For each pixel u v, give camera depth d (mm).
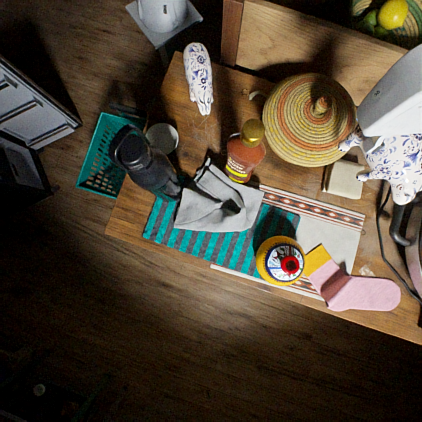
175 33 699
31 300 1253
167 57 835
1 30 1379
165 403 1213
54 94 1344
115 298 1255
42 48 1368
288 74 488
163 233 461
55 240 1279
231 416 1208
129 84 1349
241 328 1243
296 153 391
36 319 1245
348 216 467
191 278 1264
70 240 1279
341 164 448
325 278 454
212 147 478
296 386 1220
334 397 1215
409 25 485
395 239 412
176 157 477
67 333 1241
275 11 364
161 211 463
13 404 1036
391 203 470
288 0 472
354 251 461
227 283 1262
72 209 1292
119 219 467
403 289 456
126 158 231
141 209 468
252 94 476
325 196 471
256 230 461
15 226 1284
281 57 451
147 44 1369
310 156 389
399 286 457
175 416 1208
